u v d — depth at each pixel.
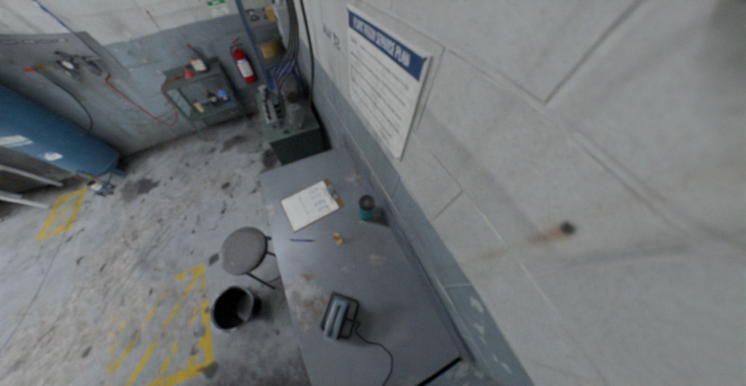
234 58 1.997
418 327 0.717
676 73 0.110
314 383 0.622
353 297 0.772
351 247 0.879
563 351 0.271
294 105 1.351
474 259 0.430
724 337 0.130
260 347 1.328
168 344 1.294
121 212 1.869
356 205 0.991
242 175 2.135
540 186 0.236
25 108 1.345
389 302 0.764
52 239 1.683
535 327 0.316
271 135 1.482
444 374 0.677
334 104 1.105
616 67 0.132
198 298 1.479
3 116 1.271
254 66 2.250
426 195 0.531
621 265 0.174
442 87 0.331
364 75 0.583
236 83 2.316
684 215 0.127
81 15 1.276
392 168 0.683
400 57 0.391
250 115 2.701
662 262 0.144
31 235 1.701
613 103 0.142
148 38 1.558
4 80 1.369
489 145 0.289
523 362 0.373
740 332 0.125
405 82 0.411
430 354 0.670
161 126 2.272
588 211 0.191
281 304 1.485
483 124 0.284
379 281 0.805
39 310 1.355
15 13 1.186
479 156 0.315
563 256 0.234
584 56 0.148
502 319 0.401
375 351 0.677
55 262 1.563
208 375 1.215
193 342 1.315
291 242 0.886
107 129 1.961
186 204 1.934
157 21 1.498
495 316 0.422
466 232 0.424
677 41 0.106
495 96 0.248
